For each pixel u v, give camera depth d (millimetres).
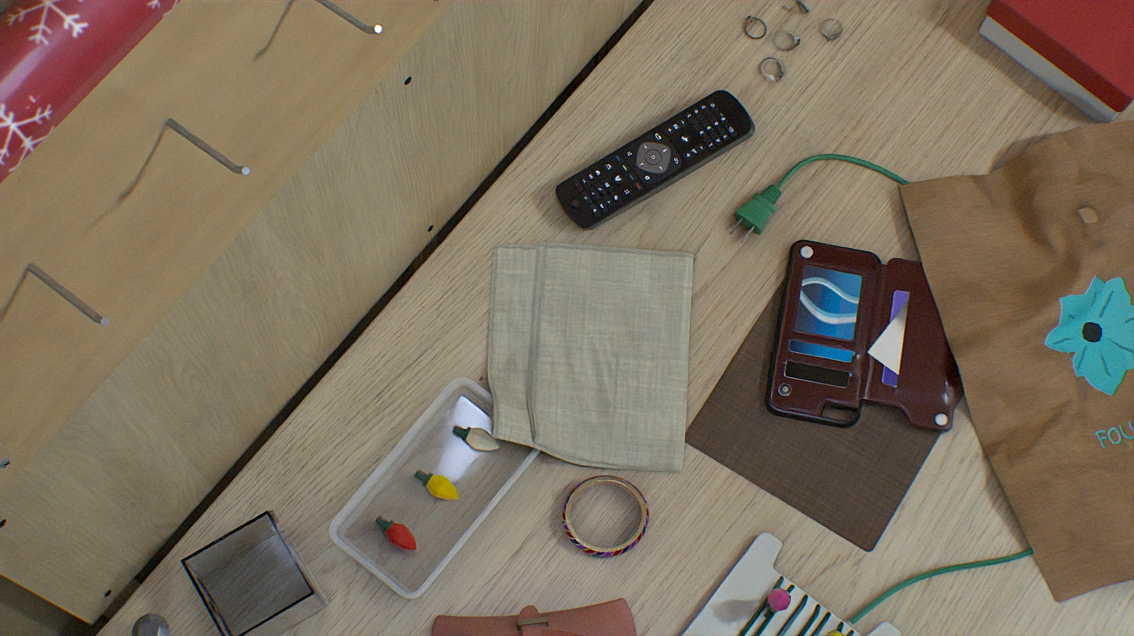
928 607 1372
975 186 1484
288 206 1153
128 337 1033
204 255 1051
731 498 1400
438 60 1217
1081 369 1433
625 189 1466
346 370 1433
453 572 1378
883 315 1441
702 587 1376
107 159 864
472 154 1432
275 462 1407
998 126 1513
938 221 1464
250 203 1059
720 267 1467
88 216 887
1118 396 1428
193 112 912
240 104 955
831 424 1415
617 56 1533
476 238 1474
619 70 1528
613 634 1344
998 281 1448
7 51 658
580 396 1423
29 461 1027
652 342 1439
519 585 1375
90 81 680
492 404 1406
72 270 911
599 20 1495
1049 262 1448
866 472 1407
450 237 1474
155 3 685
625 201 1463
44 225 853
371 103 1160
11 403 953
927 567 1383
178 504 1367
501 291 1455
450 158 1388
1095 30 1467
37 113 665
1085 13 1473
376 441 1413
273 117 1005
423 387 1429
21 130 662
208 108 924
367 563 1380
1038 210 1454
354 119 1153
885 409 1425
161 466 1274
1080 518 1369
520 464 1405
